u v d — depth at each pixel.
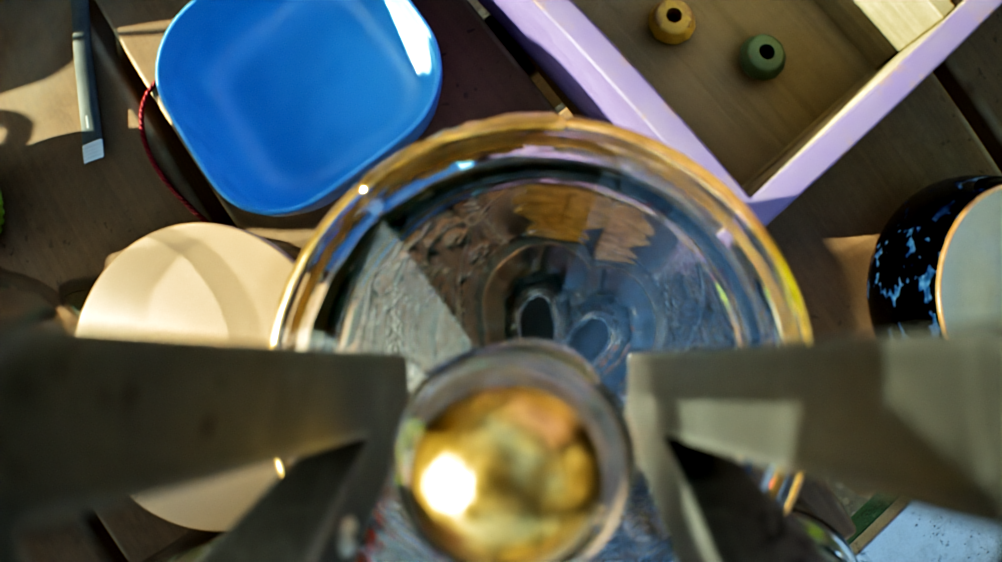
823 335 0.302
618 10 0.303
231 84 0.315
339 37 0.315
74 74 0.335
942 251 0.226
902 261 0.247
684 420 0.079
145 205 0.331
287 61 0.316
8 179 0.339
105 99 0.333
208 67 0.308
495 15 0.305
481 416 0.077
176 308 0.246
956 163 0.295
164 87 0.280
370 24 0.312
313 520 0.074
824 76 0.295
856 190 0.300
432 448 0.078
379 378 0.090
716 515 0.074
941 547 0.395
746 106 0.298
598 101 0.263
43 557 0.339
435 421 0.080
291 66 0.316
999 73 0.292
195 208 0.329
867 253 0.299
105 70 0.333
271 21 0.312
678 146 0.224
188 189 0.330
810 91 0.296
